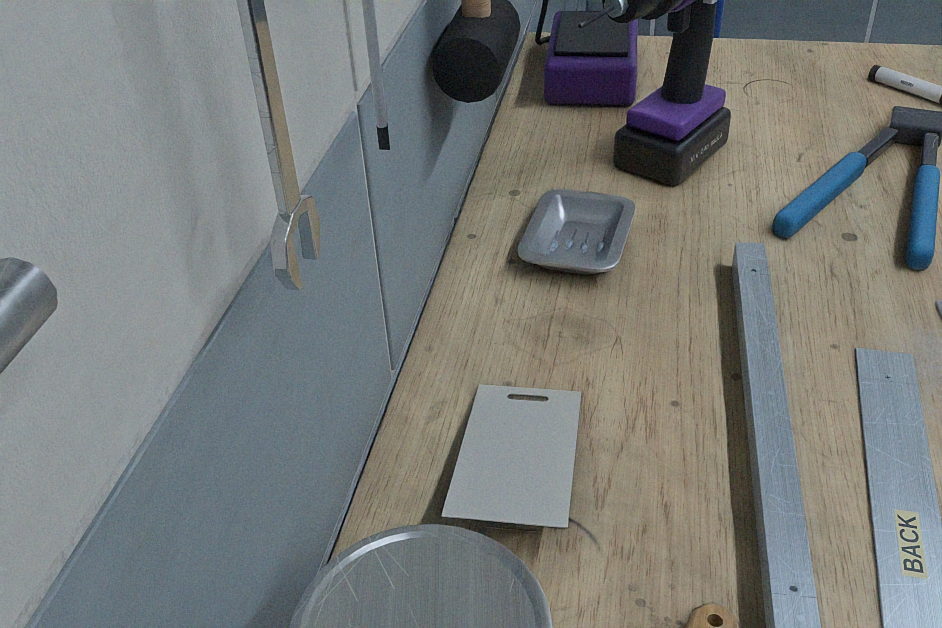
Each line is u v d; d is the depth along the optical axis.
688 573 0.558
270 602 0.492
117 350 0.327
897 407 0.653
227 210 0.403
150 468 0.356
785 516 0.558
